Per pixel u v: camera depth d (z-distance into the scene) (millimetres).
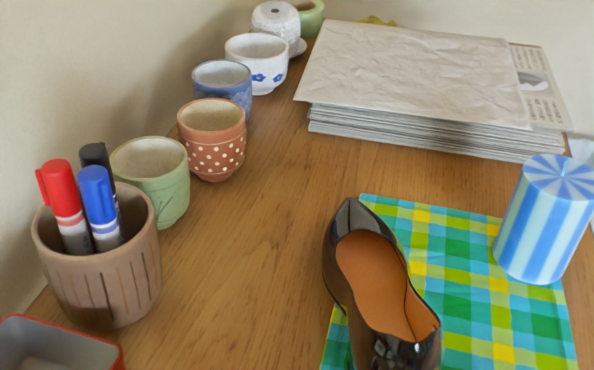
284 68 726
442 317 460
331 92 650
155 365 414
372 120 651
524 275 490
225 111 594
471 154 651
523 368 424
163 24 707
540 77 704
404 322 418
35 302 456
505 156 644
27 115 480
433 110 626
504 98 655
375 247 512
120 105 636
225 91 612
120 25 604
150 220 395
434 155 649
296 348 431
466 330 450
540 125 611
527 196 455
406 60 727
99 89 586
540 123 613
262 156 634
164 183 482
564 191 440
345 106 658
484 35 1280
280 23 776
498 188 603
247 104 642
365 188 594
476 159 646
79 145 568
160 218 504
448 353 432
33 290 535
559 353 436
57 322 441
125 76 635
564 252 468
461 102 643
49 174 355
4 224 476
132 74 651
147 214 424
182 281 481
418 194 590
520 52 762
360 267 494
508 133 625
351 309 376
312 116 665
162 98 744
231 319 450
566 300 481
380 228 494
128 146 517
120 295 394
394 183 603
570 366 427
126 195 431
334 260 459
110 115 618
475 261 513
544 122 615
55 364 407
